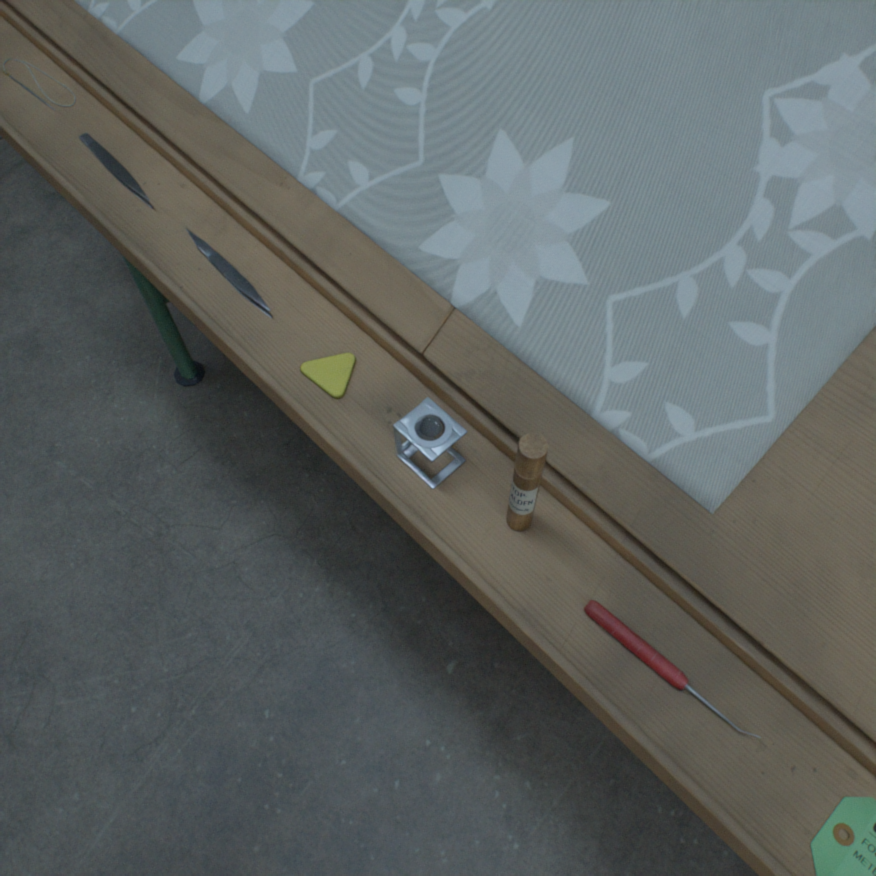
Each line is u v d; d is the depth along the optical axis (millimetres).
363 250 645
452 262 611
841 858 472
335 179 659
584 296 566
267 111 691
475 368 600
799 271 508
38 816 1204
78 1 796
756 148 522
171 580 1386
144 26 756
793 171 512
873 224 492
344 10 662
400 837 1190
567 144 576
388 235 635
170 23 743
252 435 1527
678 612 546
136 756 1246
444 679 1303
